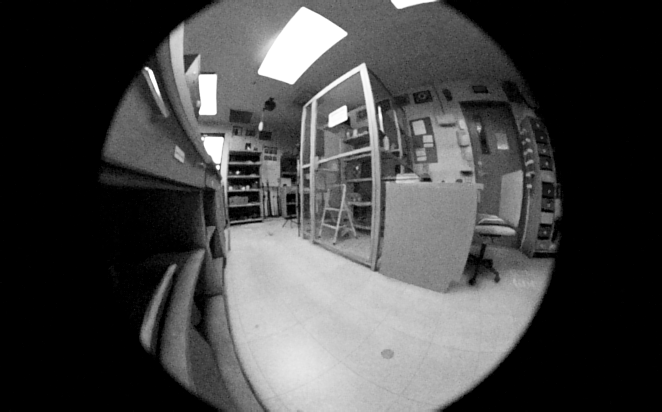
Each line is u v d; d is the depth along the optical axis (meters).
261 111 2.251
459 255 0.508
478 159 0.959
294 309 0.603
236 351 0.230
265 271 0.981
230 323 0.379
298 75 1.331
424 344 0.259
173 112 0.082
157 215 0.257
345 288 0.817
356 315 0.559
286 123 3.001
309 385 0.155
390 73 1.218
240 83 1.236
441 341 0.227
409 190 0.775
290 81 1.442
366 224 2.172
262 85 1.456
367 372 0.206
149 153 0.053
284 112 2.465
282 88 1.651
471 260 0.643
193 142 0.233
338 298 0.715
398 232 0.850
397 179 0.882
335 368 0.243
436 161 1.427
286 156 3.446
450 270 0.542
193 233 0.407
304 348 0.346
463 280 0.569
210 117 1.811
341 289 0.808
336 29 0.537
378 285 0.814
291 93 1.833
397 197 0.846
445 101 1.072
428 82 1.123
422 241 0.714
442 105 1.135
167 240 0.294
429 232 0.678
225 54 0.546
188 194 0.387
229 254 1.173
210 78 0.785
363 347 0.343
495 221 0.436
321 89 1.790
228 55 0.589
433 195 0.653
